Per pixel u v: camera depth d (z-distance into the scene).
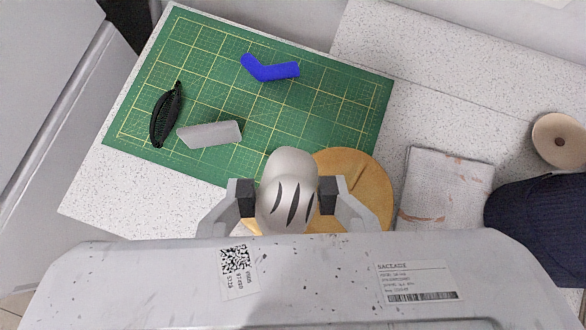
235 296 0.111
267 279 0.116
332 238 0.130
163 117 0.516
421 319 0.105
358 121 0.543
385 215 0.493
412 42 0.587
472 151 0.541
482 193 0.513
